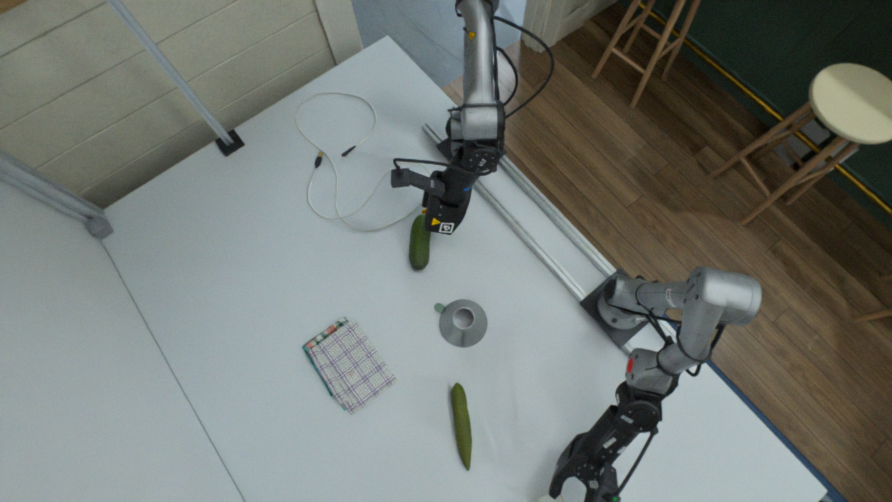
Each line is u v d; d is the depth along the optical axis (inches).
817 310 73.38
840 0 64.78
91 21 39.42
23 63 38.51
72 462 24.19
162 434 33.22
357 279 43.61
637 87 89.32
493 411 39.27
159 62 37.05
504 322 41.94
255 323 42.27
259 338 41.78
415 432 38.78
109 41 41.58
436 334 41.66
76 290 35.58
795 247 77.23
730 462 37.52
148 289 43.58
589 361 40.60
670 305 28.91
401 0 98.33
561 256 44.08
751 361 70.78
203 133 56.35
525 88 89.62
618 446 31.22
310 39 55.69
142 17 41.82
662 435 38.36
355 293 43.13
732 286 22.61
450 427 38.87
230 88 53.84
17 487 20.41
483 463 37.85
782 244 77.45
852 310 73.28
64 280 34.99
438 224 38.81
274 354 41.25
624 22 77.02
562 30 91.49
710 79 89.77
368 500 37.02
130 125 49.32
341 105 50.67
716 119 86.47
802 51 73.19
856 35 65.70
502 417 39.09
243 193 47.04
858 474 64.89
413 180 35.23
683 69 90.71
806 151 78.03
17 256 31.63
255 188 47.21
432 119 49.82
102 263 42.52
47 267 34.06
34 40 37.81
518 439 38.45
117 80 44.76
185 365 41.02
